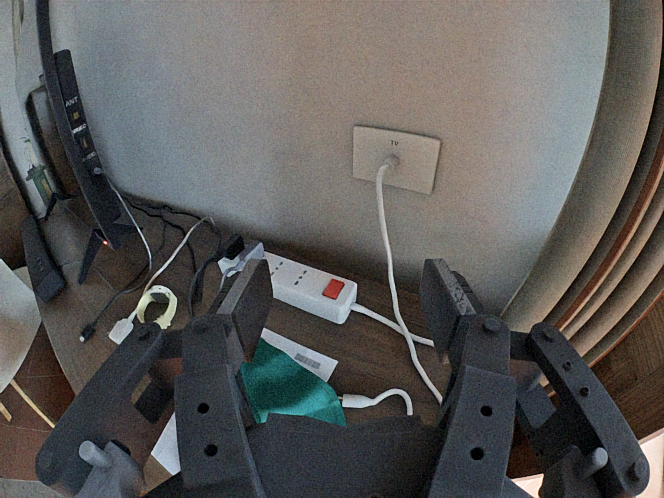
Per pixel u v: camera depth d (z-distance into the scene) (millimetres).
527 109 217
